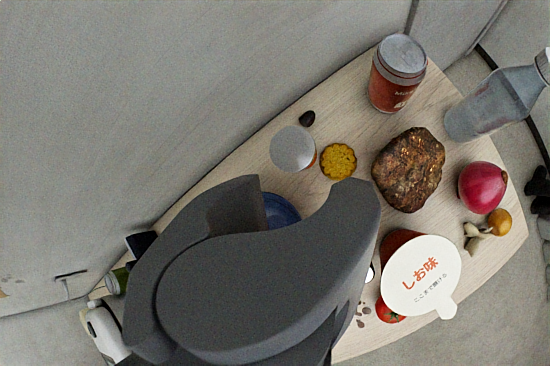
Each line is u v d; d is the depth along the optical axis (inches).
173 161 11.01
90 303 12.13
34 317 12.84
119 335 10.68
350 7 7.10
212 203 3.58
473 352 21.29
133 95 5.73
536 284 16.17
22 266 6.47
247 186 4.68
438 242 6.05
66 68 3.12
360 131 11.24
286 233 2.58
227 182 4.88
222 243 2.53
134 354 6.25
